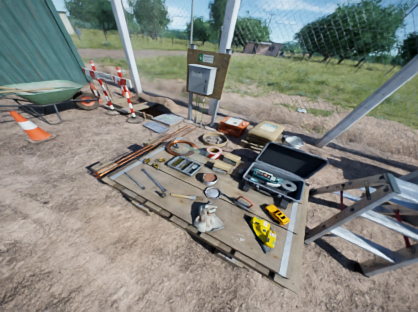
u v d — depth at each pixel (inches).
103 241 40.47
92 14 1211.75
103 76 77.30
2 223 41.58
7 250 36.91
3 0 88.62
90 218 44.97
